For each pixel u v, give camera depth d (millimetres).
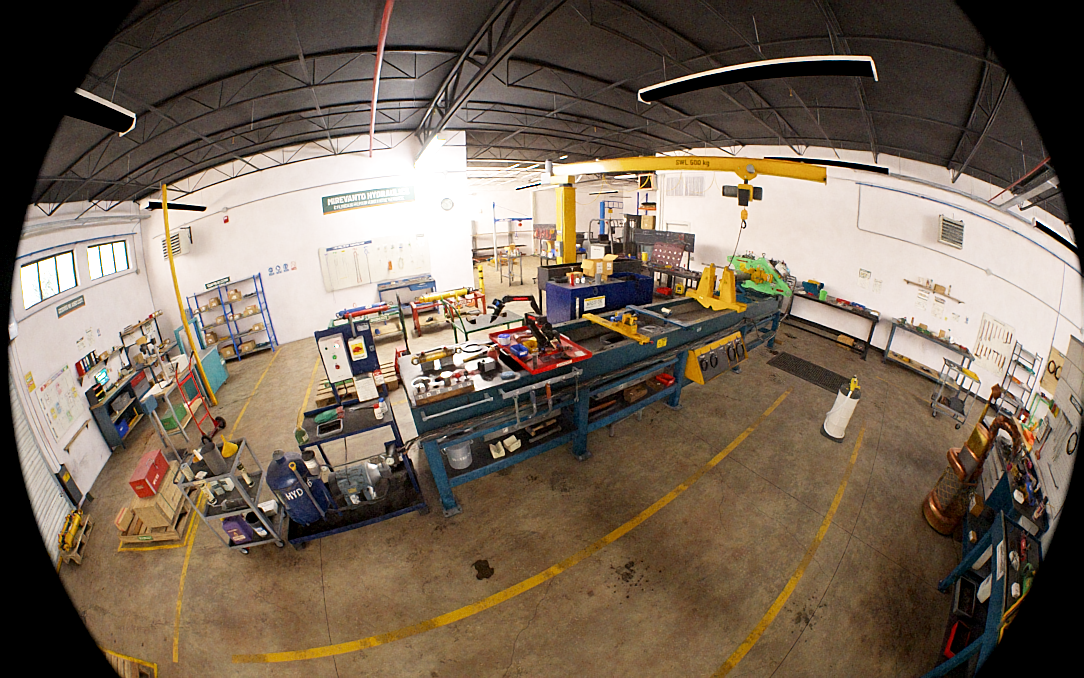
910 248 3420
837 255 5082
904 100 1314
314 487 1784
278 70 1701
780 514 1917
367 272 6379
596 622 1408
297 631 1054
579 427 2678
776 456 2536
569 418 2836
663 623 1344
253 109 2298
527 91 4141
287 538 1710
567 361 2413
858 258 4633
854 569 1222
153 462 1251
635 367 2835
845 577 1204
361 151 5128
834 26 972
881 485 1801
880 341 4524
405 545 1890
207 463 1193
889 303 4178
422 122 4927
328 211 5439
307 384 4076
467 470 2223
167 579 786
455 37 2330
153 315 3216
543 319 2412
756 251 6978
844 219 4666
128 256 2351
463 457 2196
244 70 1430
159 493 1180
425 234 6795
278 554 1549
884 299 4273
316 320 6092
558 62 3186
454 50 2652
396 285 6570
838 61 936
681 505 2200
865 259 4484
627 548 1897
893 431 2408
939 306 3042
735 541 1798
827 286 5504
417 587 1589
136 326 2612
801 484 2143
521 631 1367
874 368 3953
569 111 5318
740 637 1130
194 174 3101
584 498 2359
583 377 2604
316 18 1236
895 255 3796
